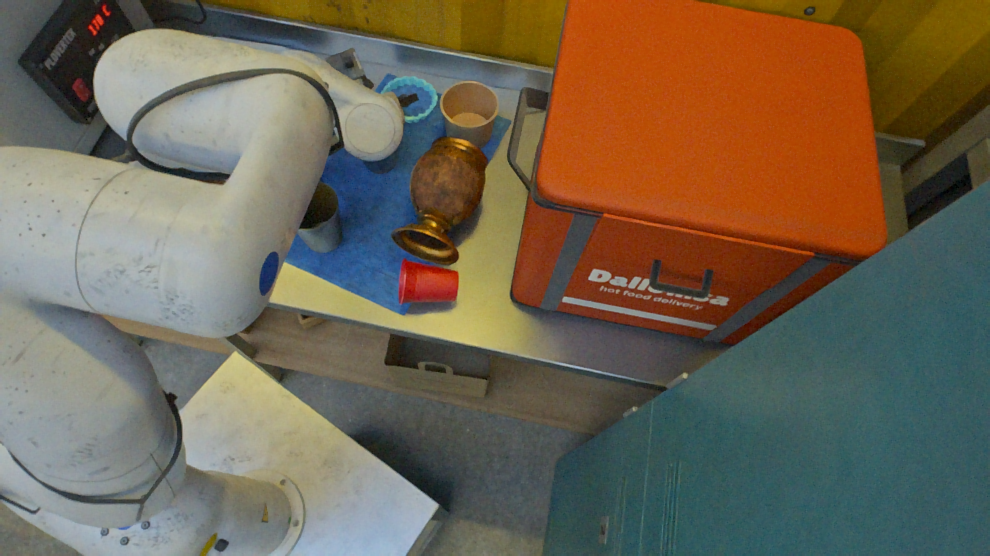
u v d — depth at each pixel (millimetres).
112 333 333
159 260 272
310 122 345
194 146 344
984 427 252
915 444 290
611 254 640
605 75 636
